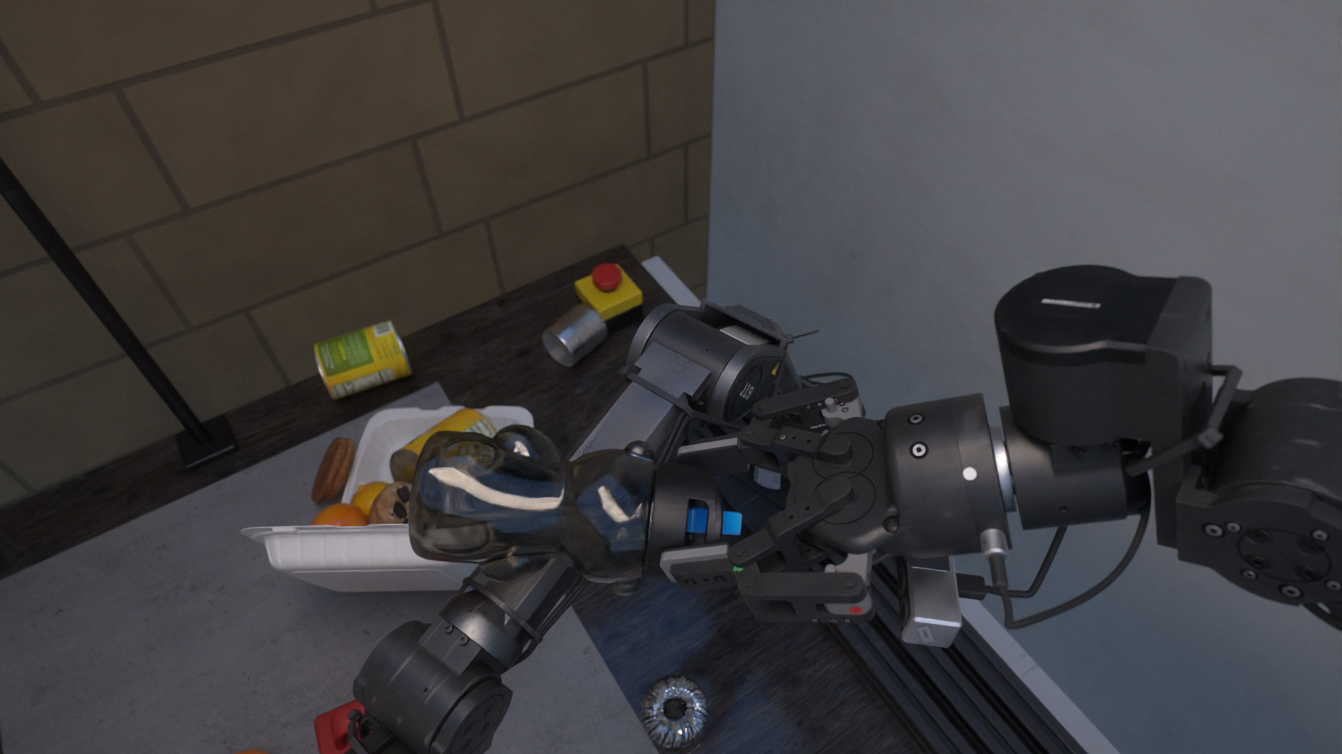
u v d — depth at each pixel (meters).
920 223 1.214
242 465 1.021
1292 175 0.750
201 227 1.218
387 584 0.798
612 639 0.875
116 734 0.821
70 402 1.294
